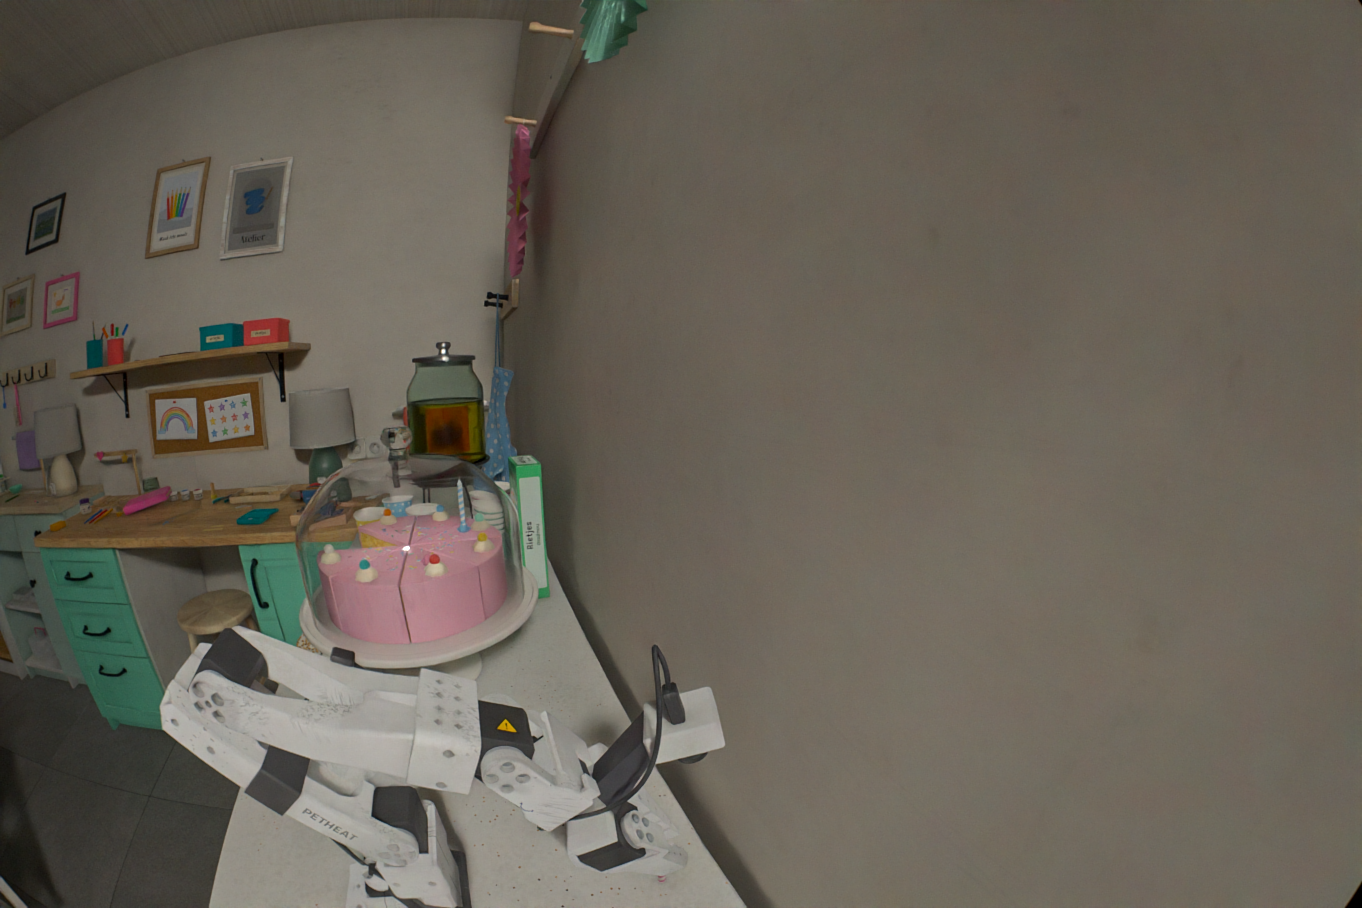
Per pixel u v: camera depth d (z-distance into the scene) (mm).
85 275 923
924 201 140
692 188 294
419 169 1470
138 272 1060
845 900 176
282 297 1357
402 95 1376
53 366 888
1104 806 78
